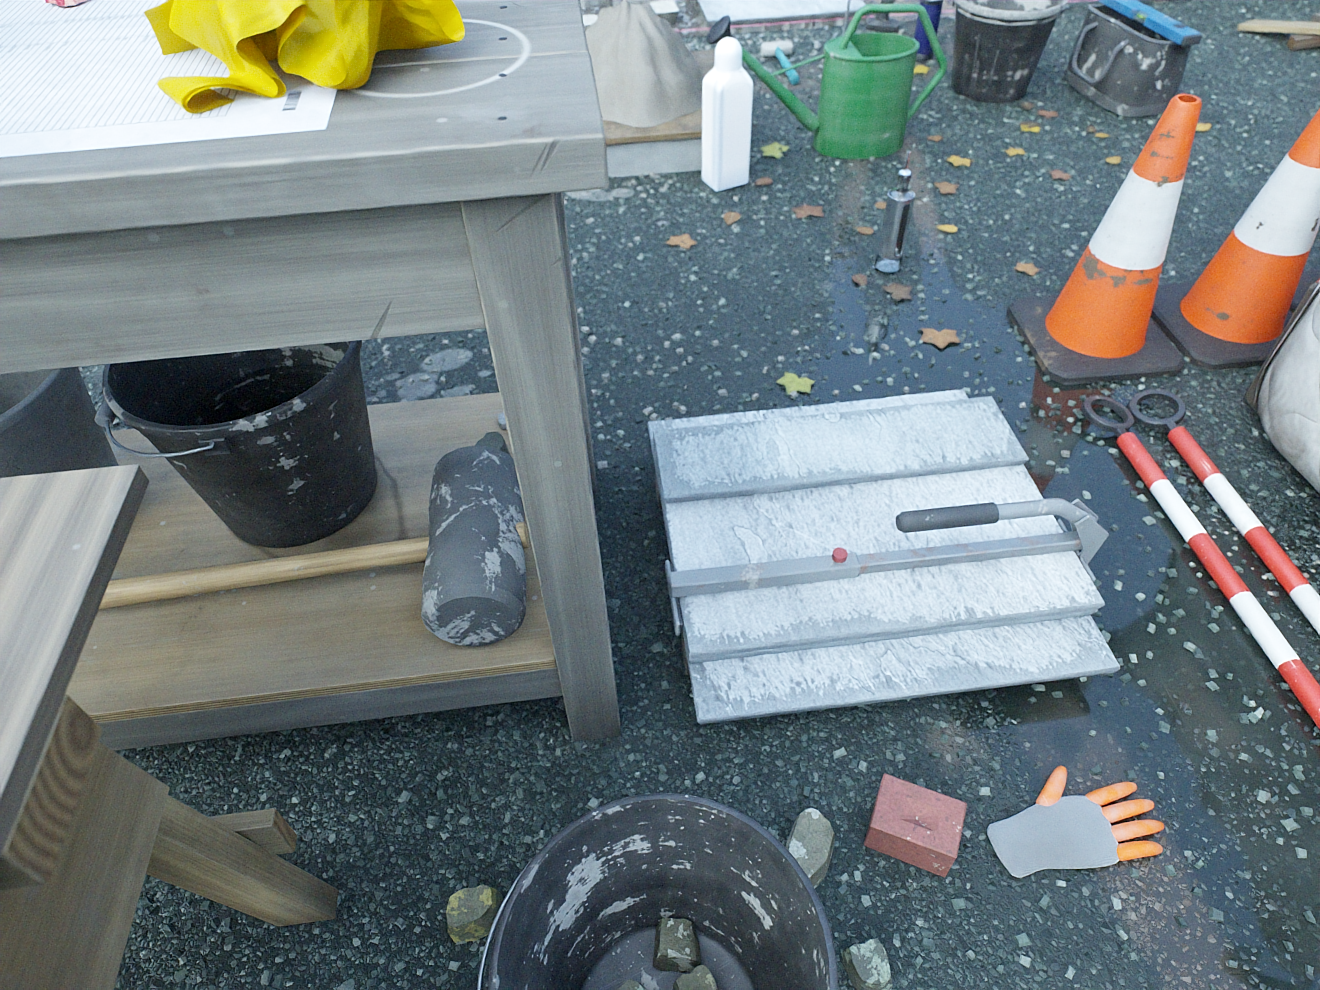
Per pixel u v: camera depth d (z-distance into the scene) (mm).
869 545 1327
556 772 1208
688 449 1455
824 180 2358
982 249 2099
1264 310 1738
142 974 1045
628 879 982
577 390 782
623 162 2372
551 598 994
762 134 2561
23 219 582
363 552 1136
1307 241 1655
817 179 2356
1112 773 1185
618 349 1867
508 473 1184
